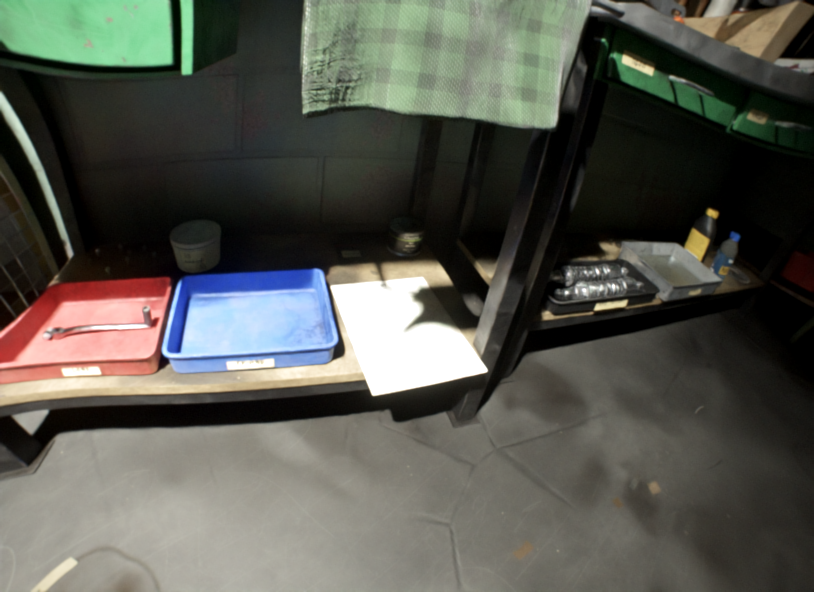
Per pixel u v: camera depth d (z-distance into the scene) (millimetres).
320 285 766
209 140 814
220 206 913
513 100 347
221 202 909
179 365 555
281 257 898
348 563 542
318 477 673
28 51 264
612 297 899
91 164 729
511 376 969
